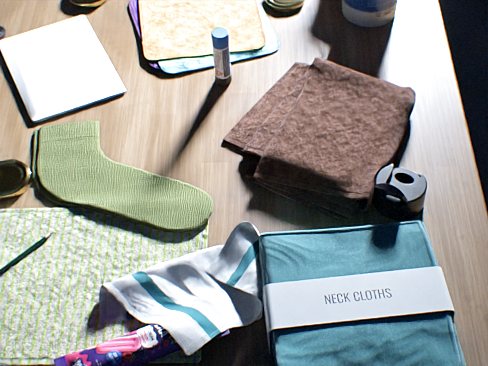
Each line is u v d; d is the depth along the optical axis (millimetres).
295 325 949
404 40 1364
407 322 950
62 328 1023
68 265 1084
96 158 1202
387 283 982
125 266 1080
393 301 966
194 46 1357
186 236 1109
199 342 970
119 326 1022
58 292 1057
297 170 1148
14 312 1040
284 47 1361
